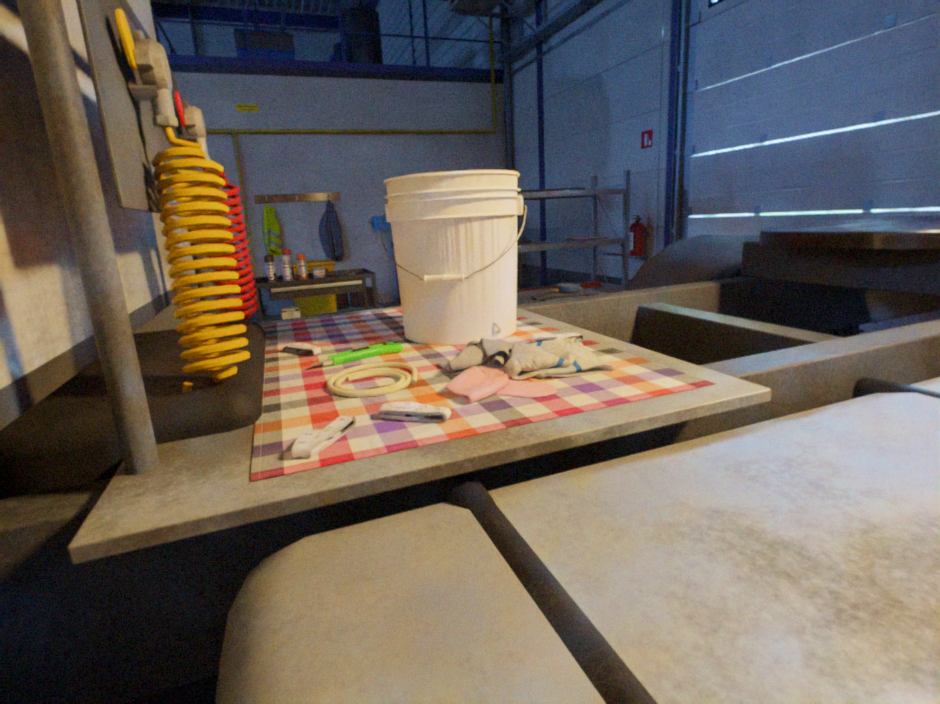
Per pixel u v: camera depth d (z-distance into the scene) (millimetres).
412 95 7694
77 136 505
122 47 671
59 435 628
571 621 382
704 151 4662
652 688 330
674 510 522
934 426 674
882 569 423
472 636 379
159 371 829
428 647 372
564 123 6835
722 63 4363
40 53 481
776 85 3939
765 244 1655
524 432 634
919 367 1034
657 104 5212
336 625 397
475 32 9090
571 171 6830
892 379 1010
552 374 836
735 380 776
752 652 352
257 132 7004
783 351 978
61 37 489
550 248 4464
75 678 581
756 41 4046
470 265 1046
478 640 376
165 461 612
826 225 1758
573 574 438
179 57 6635
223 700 377
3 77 633
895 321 3386
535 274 8178
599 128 6149
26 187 653
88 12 544
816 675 332
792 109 3847
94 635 579
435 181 1001
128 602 584
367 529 531
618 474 599
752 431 702
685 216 5031
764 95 4043
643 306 1720
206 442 660
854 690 321
